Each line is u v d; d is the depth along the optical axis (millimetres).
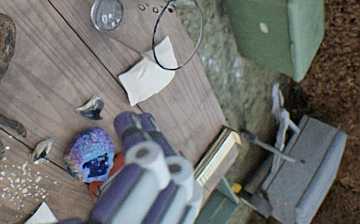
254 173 3459
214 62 2002
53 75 405
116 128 125
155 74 467
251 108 2658
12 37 333
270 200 2669
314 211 2570
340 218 3415
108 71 464
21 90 386
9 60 335
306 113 3062
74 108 441
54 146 441
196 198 110
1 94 372
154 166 91
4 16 326
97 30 424
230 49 2082
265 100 2838
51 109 419
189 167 105
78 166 416
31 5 361
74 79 426
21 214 446
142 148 99
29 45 375
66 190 483
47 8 374
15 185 423
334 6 1824
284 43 1631
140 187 84
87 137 430
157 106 547
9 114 386
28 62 380
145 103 525
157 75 468
